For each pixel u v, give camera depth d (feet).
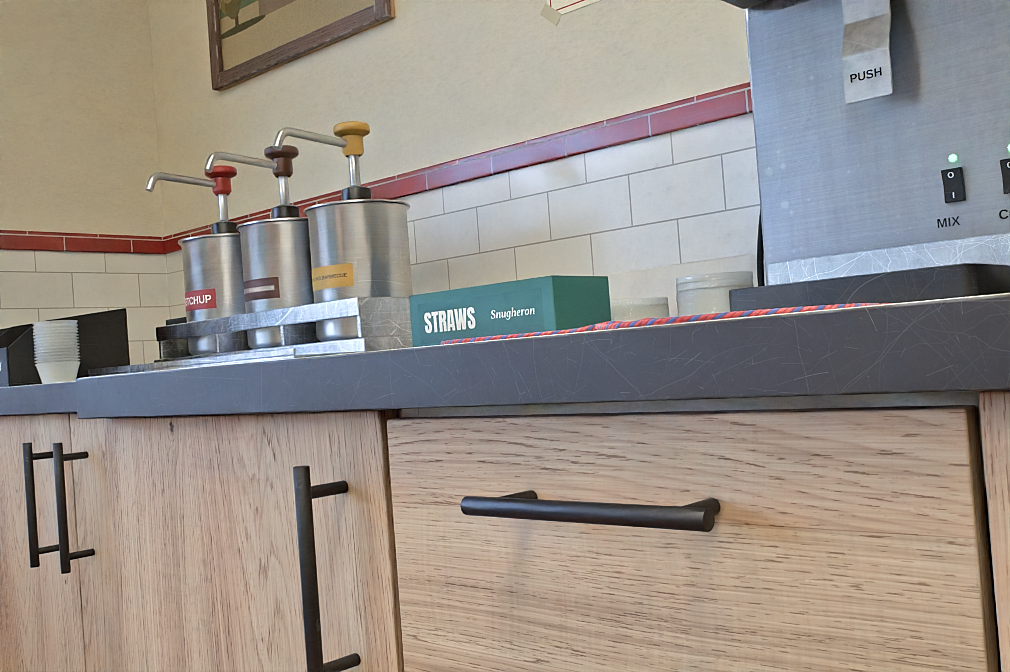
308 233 5.065
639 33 4.706
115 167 7.377
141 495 3.134
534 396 1.929
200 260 5.413
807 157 3.057
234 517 2.791
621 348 1.789
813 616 1.656
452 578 2.221
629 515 1.721
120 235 7.343
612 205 4.843
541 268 5.153
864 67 2.805
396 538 2.341
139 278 7.457
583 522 1.798
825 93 3.012
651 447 1.858
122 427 3.201
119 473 3.225
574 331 2.277
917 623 1.543
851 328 1.507
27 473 4.458
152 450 3.079
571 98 4.986
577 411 2.048
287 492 2.621
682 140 4.570
